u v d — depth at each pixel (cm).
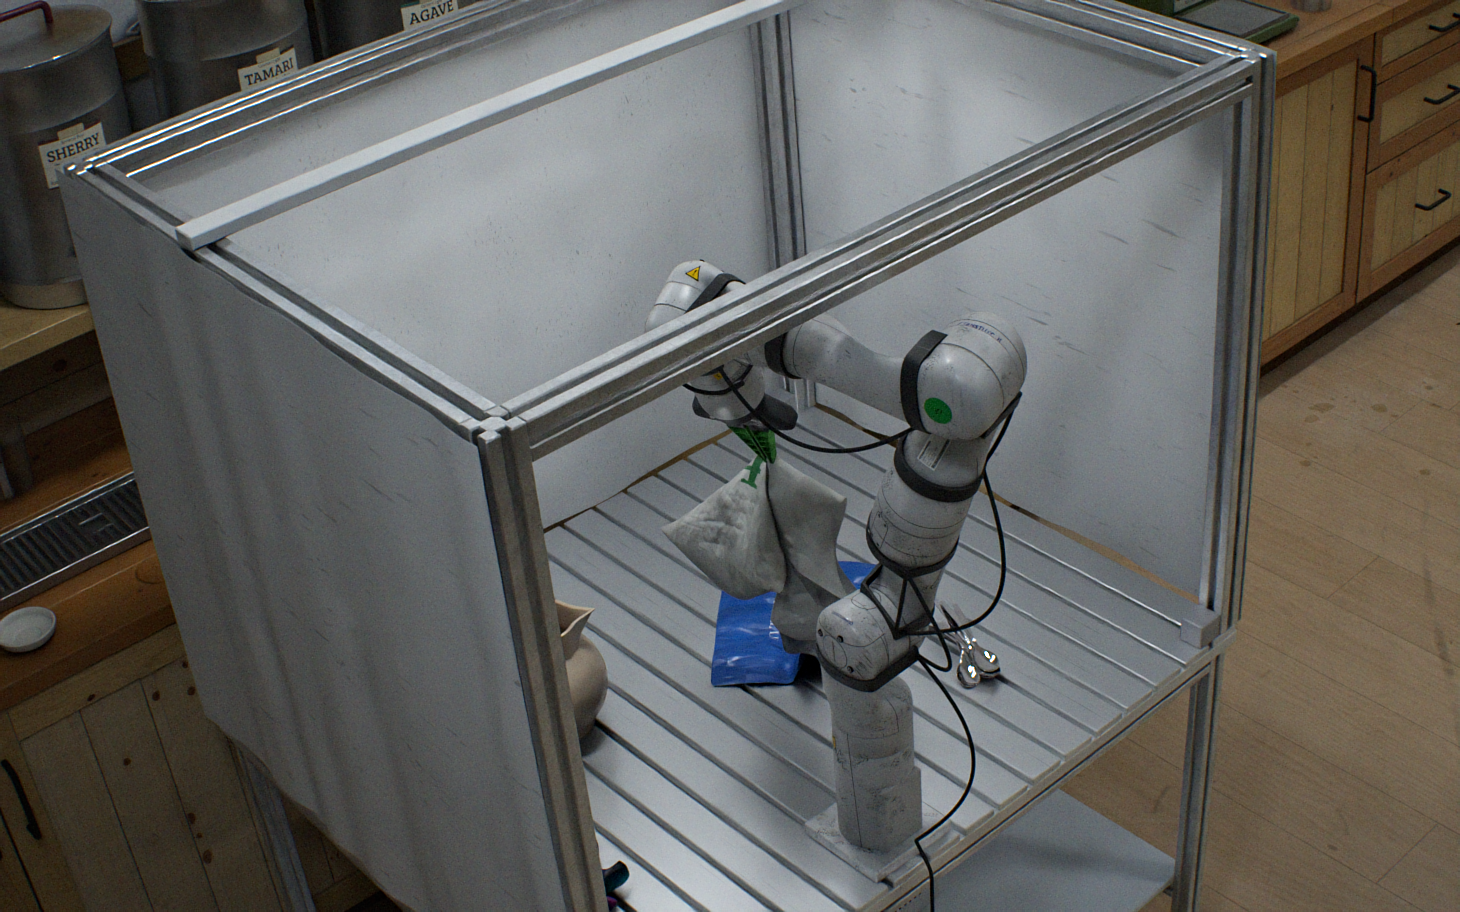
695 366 168.6
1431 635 356.7
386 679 194.6
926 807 228.6
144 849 275.9
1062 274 255.6
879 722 212.3
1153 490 258.9
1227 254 225.1
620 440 289.8
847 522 282.0
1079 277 253.6
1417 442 411.6
